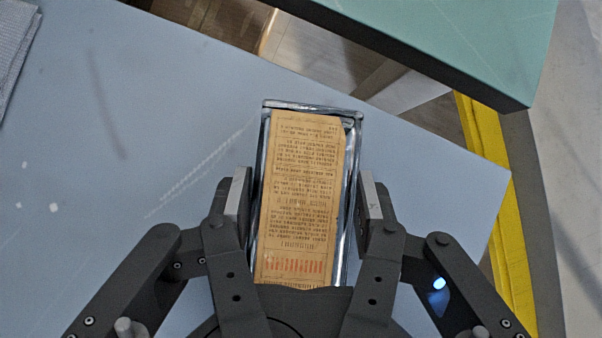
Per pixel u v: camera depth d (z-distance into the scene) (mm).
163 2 753
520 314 795
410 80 310
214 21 762
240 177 169
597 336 709
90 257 188
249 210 177
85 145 189
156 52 194
